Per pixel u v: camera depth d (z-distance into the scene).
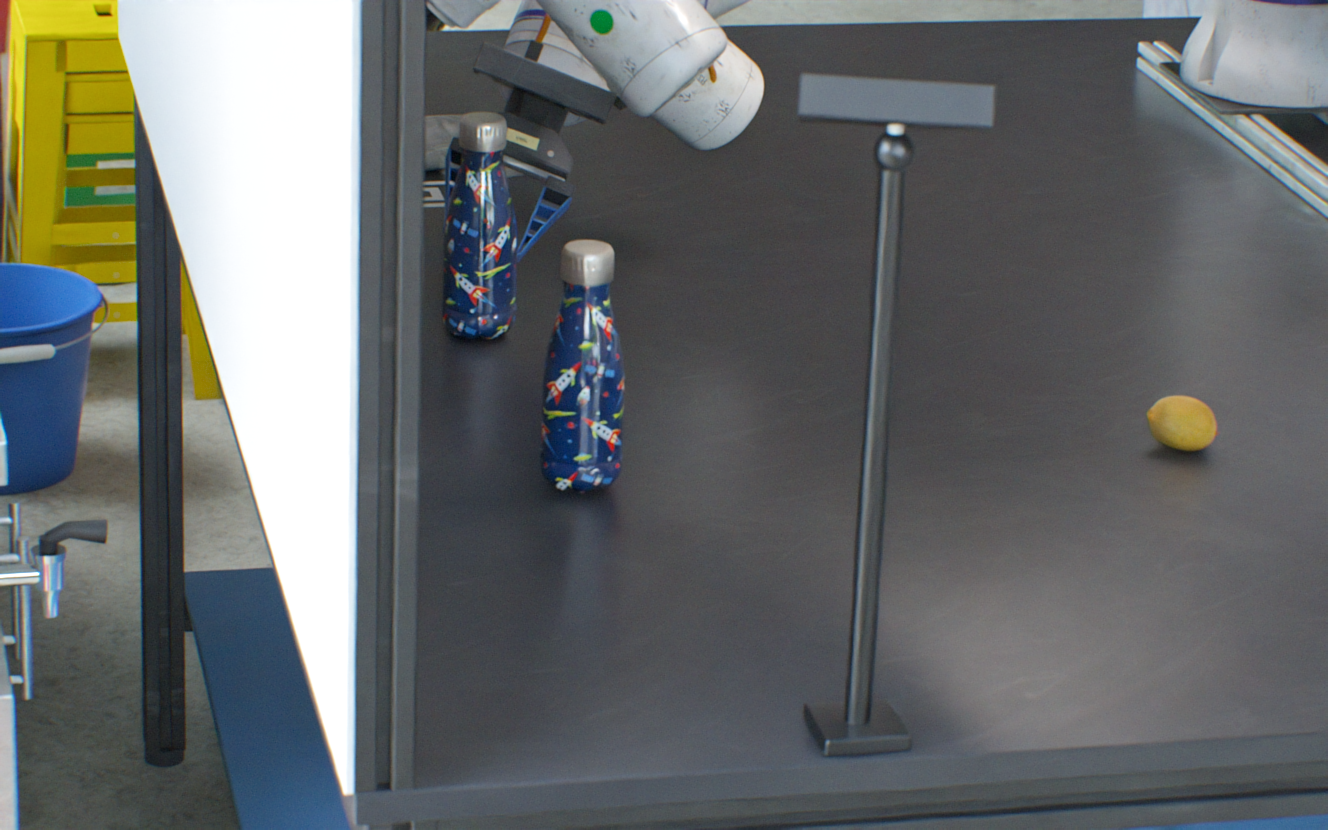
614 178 3.602
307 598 2.467
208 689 3.977
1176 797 2.471
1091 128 3.839
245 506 5.089
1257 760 2.452
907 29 4.204
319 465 2.369
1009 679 2.516
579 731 2.412
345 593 2.264
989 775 2.410
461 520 2.750
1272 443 2.972
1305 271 3.405
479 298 3.108
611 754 2.381
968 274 3.358
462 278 3.105
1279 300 3.321
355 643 2.276
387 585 2.275
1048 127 3.836
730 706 2.457
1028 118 3.866
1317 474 2.910
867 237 3.452
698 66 2.895
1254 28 3.807
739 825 2.406
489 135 3.069
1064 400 3.049
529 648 2.534
